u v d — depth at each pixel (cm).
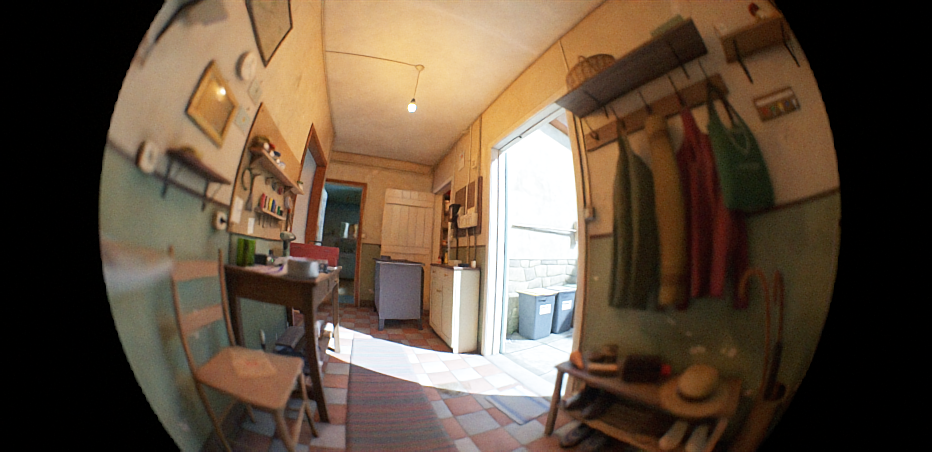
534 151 324.1
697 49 45.8
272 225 123.1
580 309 110.4
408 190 388.1
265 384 39.5
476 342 207.7
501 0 112.0
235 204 72.3
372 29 133.3
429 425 87.7
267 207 112.6
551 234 314.3
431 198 401.1
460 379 146.3
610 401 69.5
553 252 311.5
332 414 78.0
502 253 216.1
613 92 95.2
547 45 149.6
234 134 62.5
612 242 95.9
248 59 49.5
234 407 36.9
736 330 34.4
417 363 168.3
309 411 58.9
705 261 48.5
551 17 120.6
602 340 94.1
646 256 74.9
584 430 70.1
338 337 161.5
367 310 322.3
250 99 67.3
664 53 58.4
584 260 114.1
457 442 75.7
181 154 25.0
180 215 32.3
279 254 140.9
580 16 113.1
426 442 73.1
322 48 138.6
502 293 213.7
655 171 75.6
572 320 271.5
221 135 51.7
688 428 32.5
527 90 179.2
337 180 350.4
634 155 85.9
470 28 140.1
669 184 66.9
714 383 27.2
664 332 65.4
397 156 389.1
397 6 114.9
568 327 259.3
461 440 77.4
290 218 161.3
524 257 288.0
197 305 37.9
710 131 46.3
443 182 367.6
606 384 62.1
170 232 26.6
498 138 216.0
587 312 107.2
